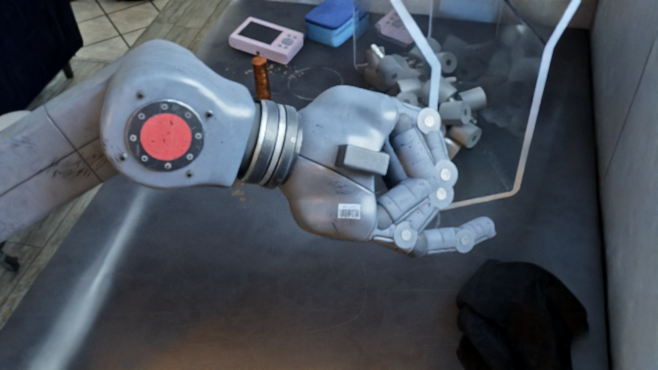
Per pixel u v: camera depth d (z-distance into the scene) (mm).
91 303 659
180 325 636
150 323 639
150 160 399
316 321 634
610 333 617
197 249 706
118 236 723
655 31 607
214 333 628
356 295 654
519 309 575
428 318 632
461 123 730
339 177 431
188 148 402
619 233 632
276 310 645
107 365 608
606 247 677
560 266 671
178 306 653
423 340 614
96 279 681
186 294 663
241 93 429
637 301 541
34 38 2219
